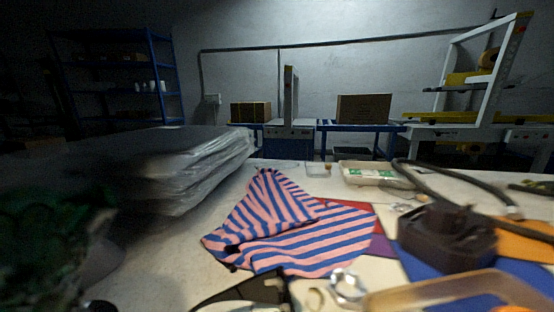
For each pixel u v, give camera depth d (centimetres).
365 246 35.7
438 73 262.7
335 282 27.4
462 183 60.5
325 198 51.9
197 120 349.1
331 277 28.0
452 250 29.4
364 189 56.9
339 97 244.0
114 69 353.1
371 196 53.1
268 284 24.8
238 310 26.1
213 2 291.9
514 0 234.1
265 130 239.2
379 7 255.9
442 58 257.9
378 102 224.4
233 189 57.8
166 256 34.8
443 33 251.3
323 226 40.8
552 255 35.3
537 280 30.8
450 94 266.5
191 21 305.1
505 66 182.2
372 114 228.9
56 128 414.5
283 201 49.3
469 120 210.9
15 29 368.3
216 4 291.8
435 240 30.8
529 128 192.1
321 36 276.0
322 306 26.3
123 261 34.2
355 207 47.8
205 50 312.7
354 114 232.5
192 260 33.7
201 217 45.0
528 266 33.0
